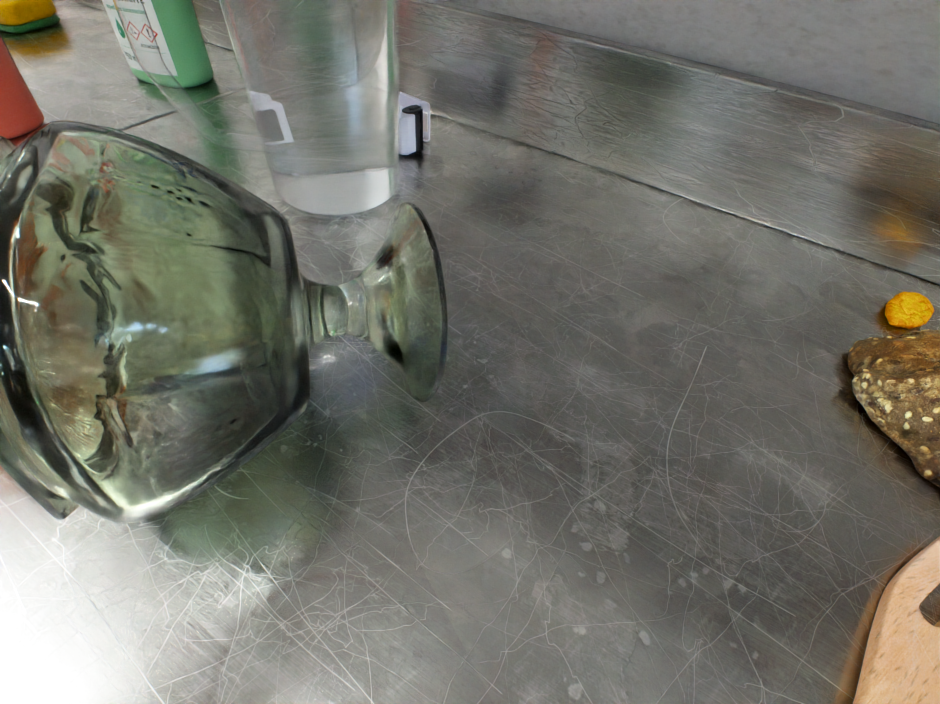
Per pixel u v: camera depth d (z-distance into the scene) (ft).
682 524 0.677
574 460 0.734
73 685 0.494
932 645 0.570
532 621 0.576
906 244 1.134
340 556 0.608
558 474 0.715
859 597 0.626
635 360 0.891
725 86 1.122
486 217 1.184
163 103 1.499
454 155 1.403
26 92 1.263
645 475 0.726
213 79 1.669
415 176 1.297
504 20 1.288
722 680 0.549
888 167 1.059
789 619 0.601
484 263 1.054
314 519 0.638
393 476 0.691
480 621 0.571
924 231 1.099
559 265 1.073
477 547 0.631
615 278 1.058
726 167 1.234
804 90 1.076
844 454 0.784
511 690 0.526
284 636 0.542
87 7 2.174
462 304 0.956
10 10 1.799
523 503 0.679
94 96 1.497
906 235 1.122
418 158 1.372
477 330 0.909
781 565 0.648
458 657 0.543
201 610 0.553
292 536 0.620
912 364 0.829
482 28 1.329
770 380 0.885
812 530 0.686
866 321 1.033
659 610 0.596
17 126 1.256
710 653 0.567
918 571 0.631
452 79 1.477
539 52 1.292
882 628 0.579
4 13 1.798
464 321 0.923
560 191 1.307
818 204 1.178
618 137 1.330
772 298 1.059
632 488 0.709
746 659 0.566
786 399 0.856
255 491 0.657
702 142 1.226
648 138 1.289
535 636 0.565
